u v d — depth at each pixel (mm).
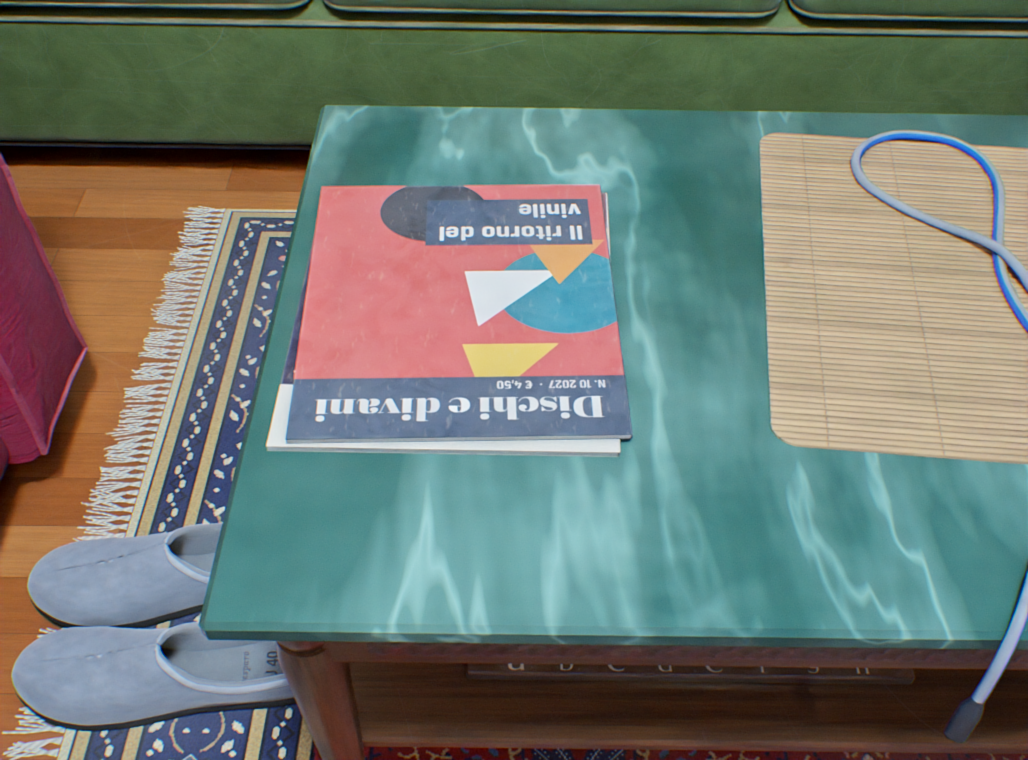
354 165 930
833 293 827
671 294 828
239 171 1636
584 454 721
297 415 729
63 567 1105
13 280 1068
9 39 1418
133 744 1034
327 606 644
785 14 1401
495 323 790
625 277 840
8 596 1145
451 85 1461
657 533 681
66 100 1488
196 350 1380
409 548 672
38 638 1113
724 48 1418
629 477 710
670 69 1441
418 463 716
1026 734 896
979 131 975
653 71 1443
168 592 1087
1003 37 1407
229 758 1026
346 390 745
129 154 1661
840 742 890
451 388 747
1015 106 1485
